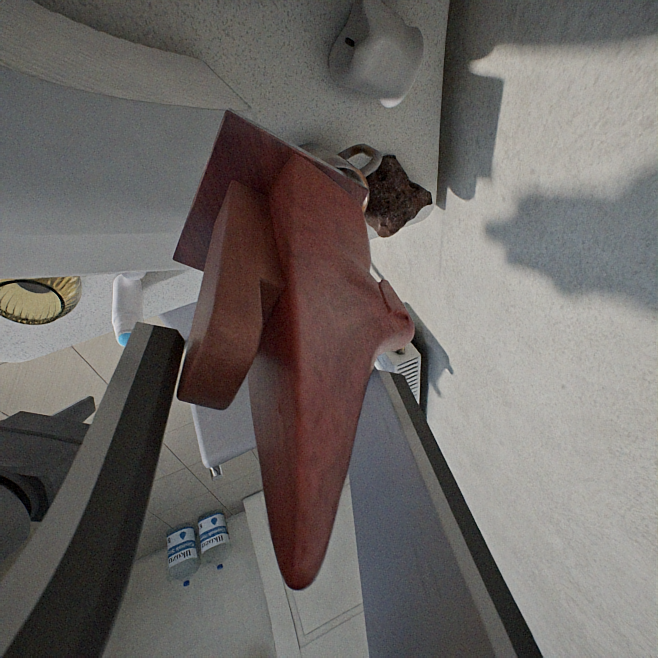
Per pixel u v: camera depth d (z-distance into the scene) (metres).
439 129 0.516
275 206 0.123
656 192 0.323
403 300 0.921
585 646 0.748
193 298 0.537
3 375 1.307
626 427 0.436
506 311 0.563
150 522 2.232
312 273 0.088
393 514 0.070
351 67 0.372
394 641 0.062
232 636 2.105
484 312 0.617
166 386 0.060
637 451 0.436
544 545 0.719
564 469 0.572
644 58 0.311
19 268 0.232
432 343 0.855
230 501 2.428
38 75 0.184
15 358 0.495
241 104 0.230
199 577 2.323
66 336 0.501
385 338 0.103
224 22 0.363
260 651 2.045
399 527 0.067
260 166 0.140
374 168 0.422
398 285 0.915
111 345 1.386
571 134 0.368
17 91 0.179
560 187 0.399
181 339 0.072
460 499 0.063
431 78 0.468
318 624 1.939
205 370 0.059
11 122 0.184
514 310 0.545
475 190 0.527
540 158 0.408
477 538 0.058
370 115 0.469
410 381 0.957
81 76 0.205
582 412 0.491
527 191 0.442
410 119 0.491
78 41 0.279
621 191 0.344
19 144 0.188
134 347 0.064
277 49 0.390
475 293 0.621
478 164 0.502
